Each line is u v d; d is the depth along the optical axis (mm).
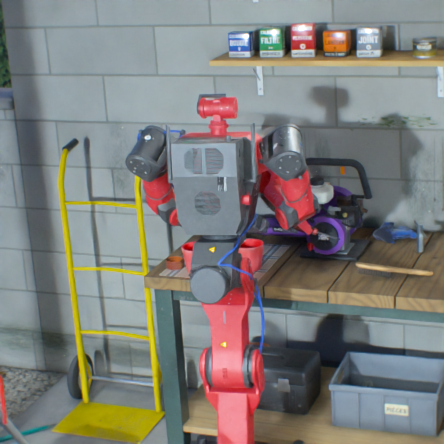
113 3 4492
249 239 4042
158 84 4529
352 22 4155
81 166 4783
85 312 5010
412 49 4103
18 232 5012
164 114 4560
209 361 3605
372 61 3945
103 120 4674
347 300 3752
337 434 4055
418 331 4438
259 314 4683
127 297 4902
